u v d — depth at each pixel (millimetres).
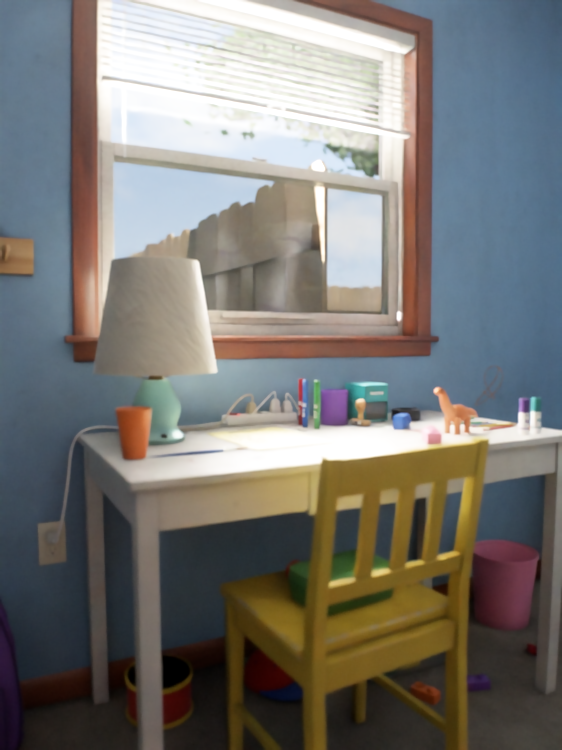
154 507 1122
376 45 2044
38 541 1592
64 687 1635
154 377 1494
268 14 1844
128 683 1542
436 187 2134
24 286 1546
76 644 1654
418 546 2145
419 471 1110
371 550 1097
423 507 2117
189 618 1801
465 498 1212
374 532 1091
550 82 2372
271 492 1237
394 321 2166
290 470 1230
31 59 1519
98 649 1618
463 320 2224
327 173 2009
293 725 1542
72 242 1585
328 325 2038
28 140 1529
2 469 1546
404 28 2032
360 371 2029
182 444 1461
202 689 1704
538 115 2349
